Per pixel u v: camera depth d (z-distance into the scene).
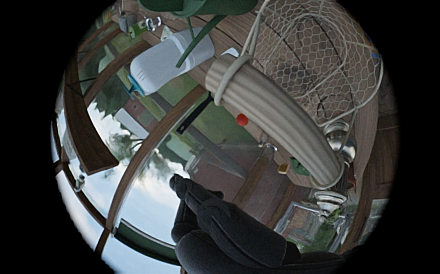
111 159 0.216
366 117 0.077
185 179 0.072
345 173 0.104
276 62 0.193
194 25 0.184
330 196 0.104
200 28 0.181
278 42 0.134
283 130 0.051
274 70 0.216
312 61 0.129
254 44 0.053
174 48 0.168
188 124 0.269
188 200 0.059
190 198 0.058
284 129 0.051
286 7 0.056
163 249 0.239
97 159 0.135
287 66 0.183
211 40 0.223
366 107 0.067
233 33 0.178
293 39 0.117
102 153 0.177
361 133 0.111
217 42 0.223
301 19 0.063
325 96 0.165
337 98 0.139
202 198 0.056
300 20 0.067
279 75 0.219
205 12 0.075
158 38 0.271
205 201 0.052
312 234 2.299
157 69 0.164
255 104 0.050
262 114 0.052
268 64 0.211
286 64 0.181
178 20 0.170
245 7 0.084
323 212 0.104
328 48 0.075
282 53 0.163
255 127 0.486
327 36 0.057
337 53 0.067
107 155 0.203
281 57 0.174
